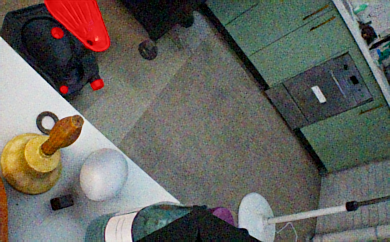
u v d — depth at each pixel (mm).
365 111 2128
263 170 2104
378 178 2301
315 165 2793
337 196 2493
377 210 2089
